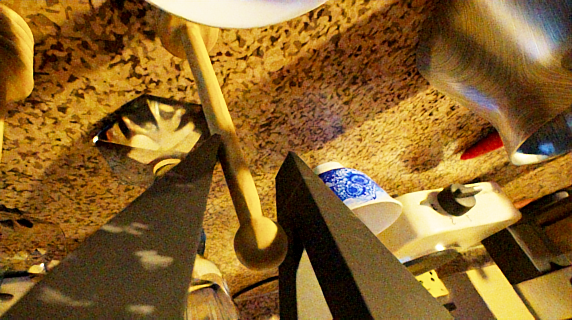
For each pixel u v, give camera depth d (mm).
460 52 145
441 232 308
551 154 157
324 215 65
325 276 62
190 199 56
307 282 74
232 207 266
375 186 219
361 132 224
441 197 319
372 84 185
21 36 106
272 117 186
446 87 164
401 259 365
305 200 72
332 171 229
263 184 248
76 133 157
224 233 306
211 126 84
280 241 67
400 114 218
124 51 128
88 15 114
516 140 135
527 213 542
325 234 63
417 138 252
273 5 78
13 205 189
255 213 71
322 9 136
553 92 121
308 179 74
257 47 143
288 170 82
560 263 570
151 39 127
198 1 73
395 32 157
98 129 158
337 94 184
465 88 152
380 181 302
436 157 291
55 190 188
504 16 130
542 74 125
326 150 231
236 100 167
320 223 65
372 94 192
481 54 139
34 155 161
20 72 100
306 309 72
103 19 116
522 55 129
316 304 74
